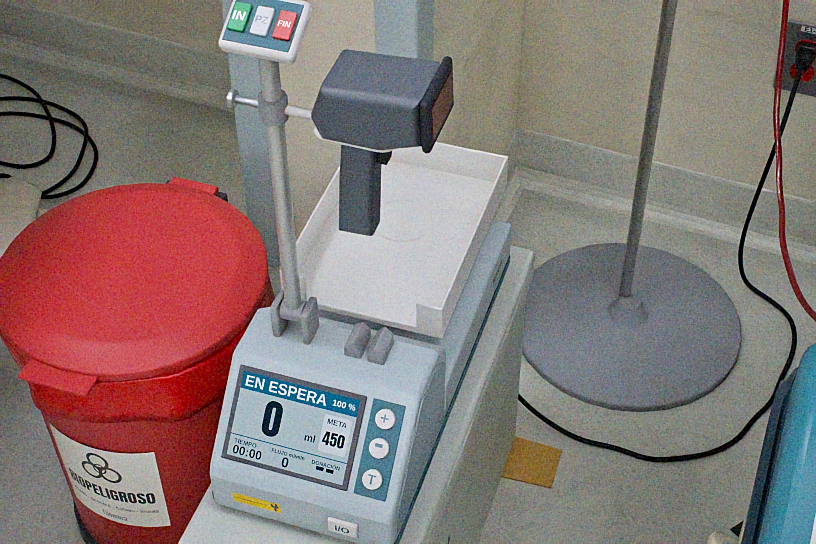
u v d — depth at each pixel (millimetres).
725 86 1986
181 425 1485
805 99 1947
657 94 1726
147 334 1404
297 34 1035
